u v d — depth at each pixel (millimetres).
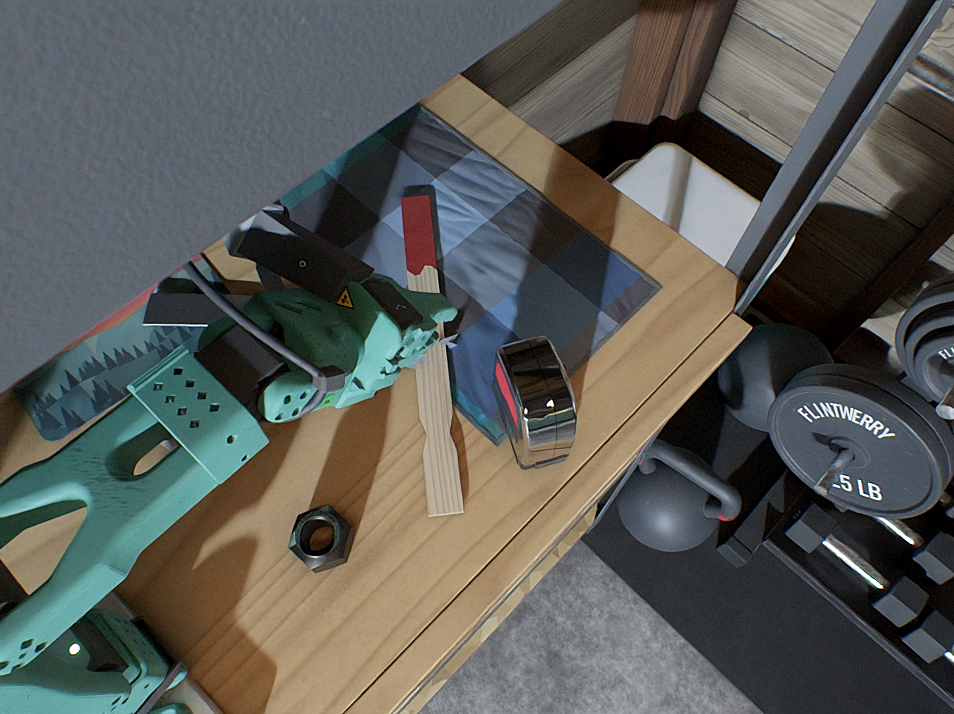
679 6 1229
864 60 423
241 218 86
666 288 625
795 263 1599
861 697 1285
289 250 354
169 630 492
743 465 1484
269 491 538
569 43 1197
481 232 649
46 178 64
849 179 1354
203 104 71
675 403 575
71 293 75
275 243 352
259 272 527
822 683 1295
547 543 523
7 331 72
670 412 572
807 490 1397
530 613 1350
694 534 1275
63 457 284
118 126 66
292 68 77
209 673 480
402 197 667
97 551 267
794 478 1414
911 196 1283
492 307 613
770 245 579
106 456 285
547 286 624
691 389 581
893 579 1265
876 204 1347
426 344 444
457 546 521
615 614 1351
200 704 460
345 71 83
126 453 294
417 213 653
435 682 1203
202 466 283
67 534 521
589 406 573
